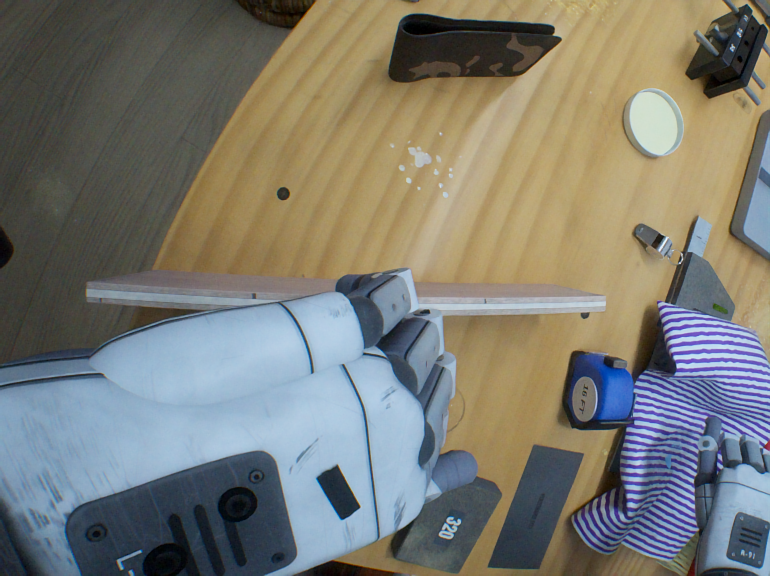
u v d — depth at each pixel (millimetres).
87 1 577
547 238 394
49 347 541
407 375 103
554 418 392
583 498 406
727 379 424
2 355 468
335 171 293
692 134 498
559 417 395
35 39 509
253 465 61
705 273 477
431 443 108
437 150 339
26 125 514
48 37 528
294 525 68
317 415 76
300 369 77
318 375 81
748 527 279
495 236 367
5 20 457
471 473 153
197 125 779
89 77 603
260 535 60
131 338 54
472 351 352
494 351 363
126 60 657
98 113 624
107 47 624
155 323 60
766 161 574
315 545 72
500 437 361
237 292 184
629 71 450
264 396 70
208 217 238
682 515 445
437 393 128
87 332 603
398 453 94
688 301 462
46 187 551
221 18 794
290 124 273
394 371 100
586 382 371
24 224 517
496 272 366
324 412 77
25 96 507
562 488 393
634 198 449
